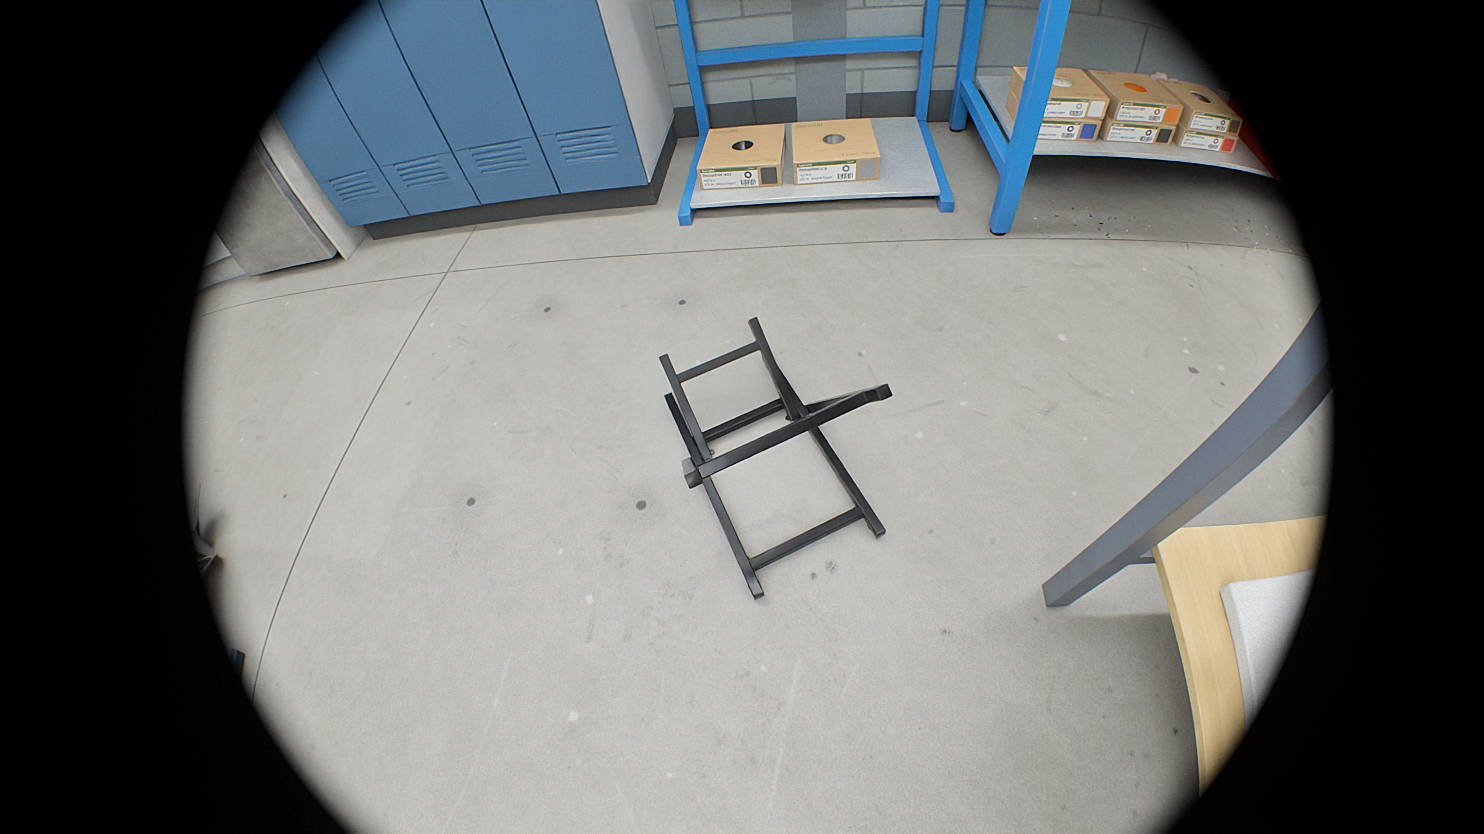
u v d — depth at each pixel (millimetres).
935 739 739
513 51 1201
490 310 1437
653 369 1232
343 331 1486
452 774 768
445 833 713
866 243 1416
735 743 768
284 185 1437
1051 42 952
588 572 956
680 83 1729
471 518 1050
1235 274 1217
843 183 1504
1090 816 643
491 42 1178
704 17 1541
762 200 1502
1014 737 725
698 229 1540
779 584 905
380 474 1144
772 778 735
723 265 1428
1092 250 1313
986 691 768
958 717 752
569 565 968
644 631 883
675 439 1108
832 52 1561
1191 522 871
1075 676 760
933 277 1309
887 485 991
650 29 1508
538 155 1454
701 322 1307
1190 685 531
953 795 692
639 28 1408
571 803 736
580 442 1132
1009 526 917
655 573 941
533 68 1240
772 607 884
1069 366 1104
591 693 831
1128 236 1335
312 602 970
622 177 1511
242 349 1535
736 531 971
